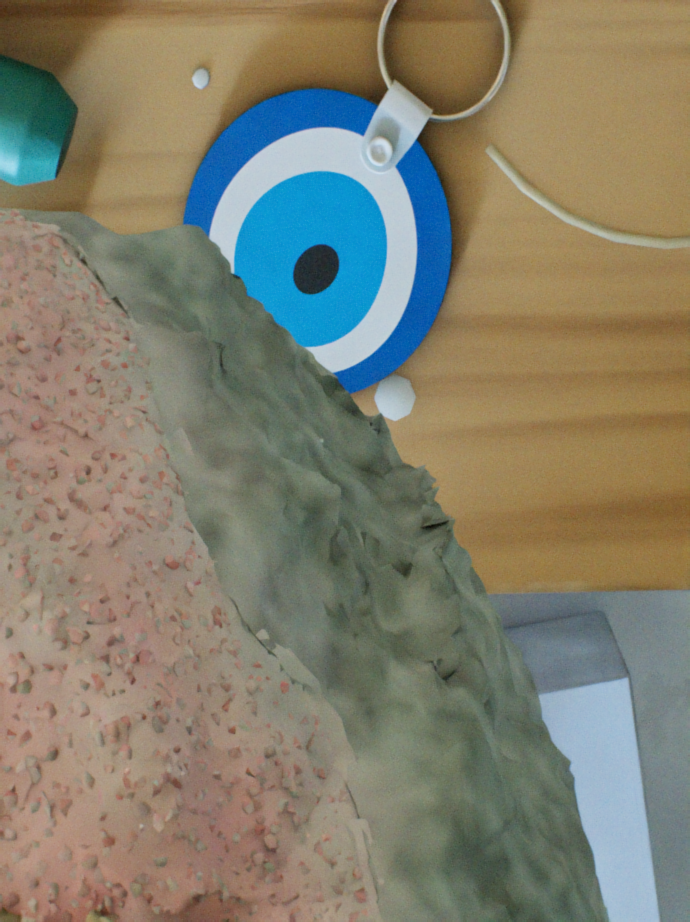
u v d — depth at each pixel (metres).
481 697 0.127
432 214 0.438
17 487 0.114
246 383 0.131
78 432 0.117
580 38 0.436
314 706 0.118
